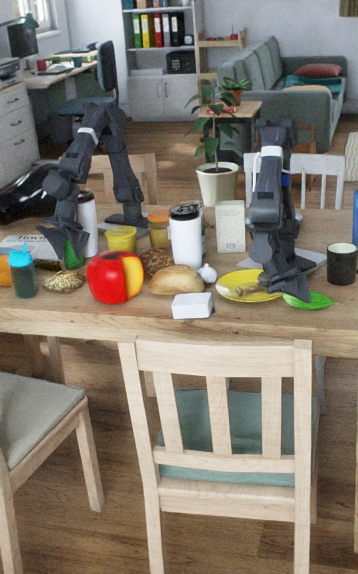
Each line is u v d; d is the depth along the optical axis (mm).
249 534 2128
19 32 6218
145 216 2476
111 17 7427
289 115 5335
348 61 6999
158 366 1499
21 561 2090
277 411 1517
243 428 1861
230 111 4922
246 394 2004
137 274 1910
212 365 1463
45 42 7116
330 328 1700
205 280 1948
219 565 2027
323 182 2702
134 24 7072
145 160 2867
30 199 2478
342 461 2399
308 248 2154
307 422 1504
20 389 2102
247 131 4970
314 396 1978
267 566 2011
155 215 2193
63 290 1975
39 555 2108
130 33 7306
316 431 1871
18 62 5661
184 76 7157
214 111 4502
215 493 1683
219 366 1460
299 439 1534
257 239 1649
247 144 5012
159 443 1834
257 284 1803
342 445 2476
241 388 2846
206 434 1850
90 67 6573
